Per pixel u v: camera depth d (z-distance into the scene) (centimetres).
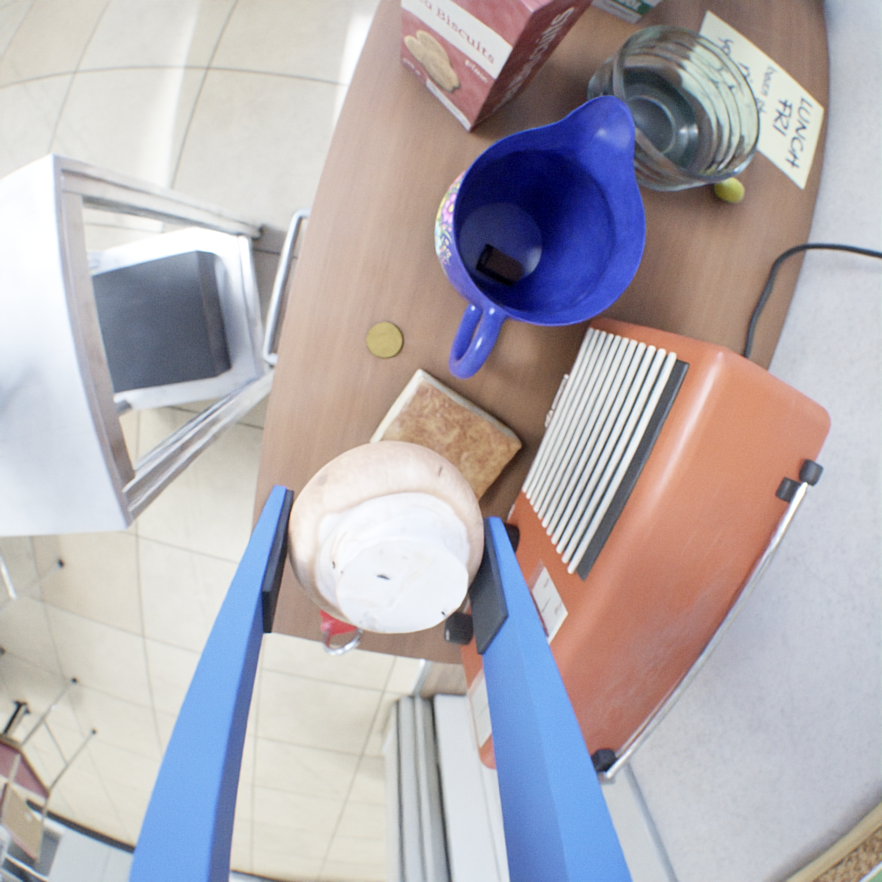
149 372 89.2
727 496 20.5
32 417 38.9
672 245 31.4
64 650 147.7
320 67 88.5
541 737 7.5
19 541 128.5
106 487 42.4
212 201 98.8
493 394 34.9
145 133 89.5
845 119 25.6
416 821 114.6
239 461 124.3
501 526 12.3
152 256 89.2
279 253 105.6
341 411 34.5
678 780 34.1
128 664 150.8
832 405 29.4
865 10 14.3
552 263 30.3
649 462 21.0
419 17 18.0
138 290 82.7
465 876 96.4
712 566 22.0
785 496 20.1
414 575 9.6
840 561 26.1
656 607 22.7
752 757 27.6
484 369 34.1
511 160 24.2
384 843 212.7
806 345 32.9
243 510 129.8
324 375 33.4
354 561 9.2
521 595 10.4
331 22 83.7
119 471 44.3
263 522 10.3
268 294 108.8
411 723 150.9
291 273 107.5
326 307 31.7
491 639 10.6
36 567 133.0
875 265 25.2
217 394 103.3
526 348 33.7
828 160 29.1
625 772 40.2
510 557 11.4
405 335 32.8
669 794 34.3
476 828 112.1
